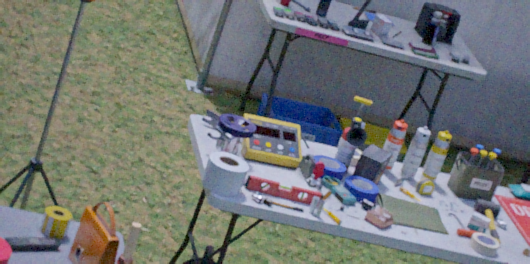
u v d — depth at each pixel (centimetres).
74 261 489.2
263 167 610.7
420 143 642.0
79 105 804.1
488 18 893.2
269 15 795.9
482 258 599.9
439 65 815.8
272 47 879.9
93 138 771.8
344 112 904.5
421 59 812.7
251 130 602.7
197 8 940.4
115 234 474.5
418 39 841.3
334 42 800.8
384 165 627.0
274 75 818.5
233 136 602.3
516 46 903.7
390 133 642.4
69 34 894.1
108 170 743.4
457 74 819.7
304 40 881.1
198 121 632.7
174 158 779.6
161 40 935.2
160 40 934.7
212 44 870.3
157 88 857.8
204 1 926.1
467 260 599.2
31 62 836.6
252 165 609.0
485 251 601.6
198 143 611.8
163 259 678.3
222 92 888.3
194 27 936.4
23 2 918.0
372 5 878.7
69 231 509.6
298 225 581.0
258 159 612.9
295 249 730.4
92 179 728.7
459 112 916.2
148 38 931.0
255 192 586.4
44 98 797.7
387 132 866.2
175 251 688.9
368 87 900.0
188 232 649.2
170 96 856.7
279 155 615.3
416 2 882.1
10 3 908.4
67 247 499.2
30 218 509.1
